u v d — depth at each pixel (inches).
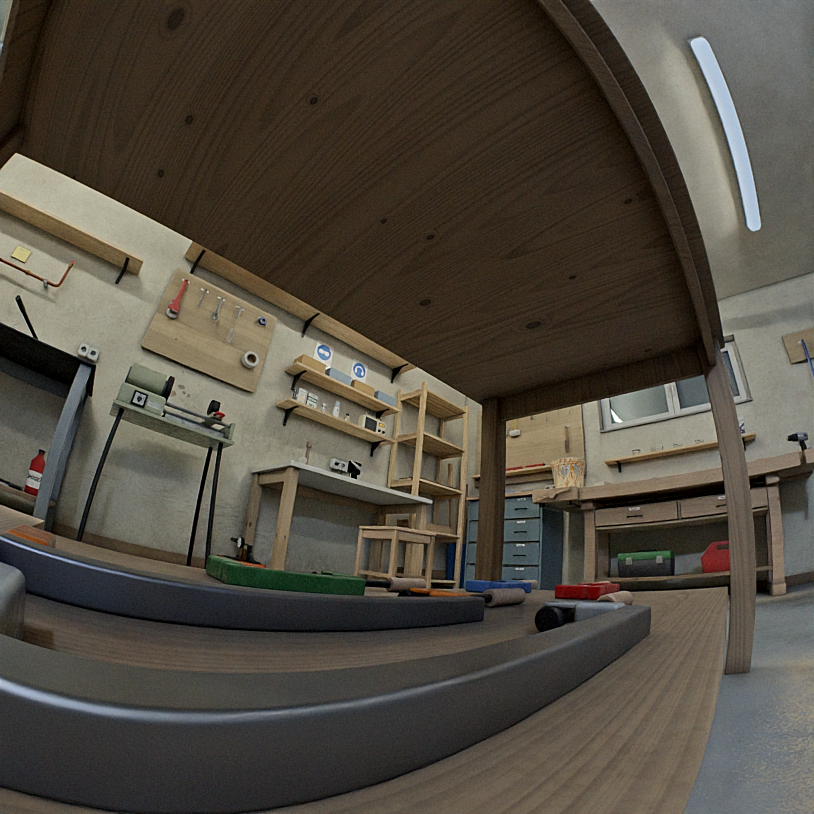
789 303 89.64
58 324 69.88
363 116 17.83
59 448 51.19
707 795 6.23
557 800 2.11
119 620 5.78
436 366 43.84
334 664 6.57
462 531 138.39
